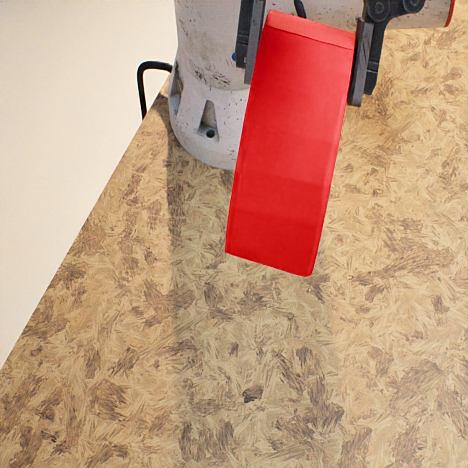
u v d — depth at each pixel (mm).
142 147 949
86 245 888
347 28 845
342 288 848
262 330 829
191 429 783
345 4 816
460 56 993
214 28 837
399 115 954
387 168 919
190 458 769
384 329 823
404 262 859
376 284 849
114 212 908
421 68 987
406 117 952
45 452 779
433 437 768
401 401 786
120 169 936
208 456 769
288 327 830
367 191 905
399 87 974
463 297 837
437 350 810
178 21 874
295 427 779
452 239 870
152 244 885
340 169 921
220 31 838
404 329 822
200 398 797
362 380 798
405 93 970
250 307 843
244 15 505
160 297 853
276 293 849
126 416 792
